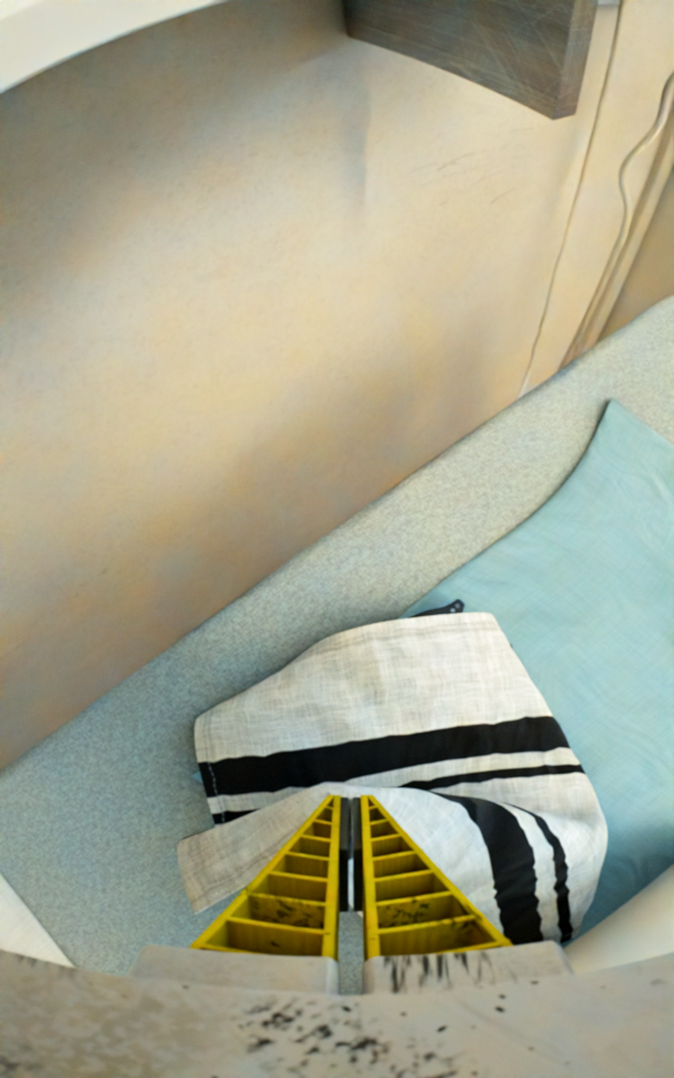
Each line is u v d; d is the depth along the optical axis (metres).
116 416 0.489
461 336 0.774
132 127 0.270
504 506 0.299
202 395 0.545
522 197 0.569
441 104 0.384
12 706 0.796
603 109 0.486
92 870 0.251
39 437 0.444
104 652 0.867
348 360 0.655
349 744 0.246
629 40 0.386
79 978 0.052
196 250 0.392
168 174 0.318
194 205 0.354
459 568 0.289
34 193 0.269
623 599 0.279
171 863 0.252
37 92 0.211
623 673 0.268
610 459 0.303
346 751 0.245
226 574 0.935
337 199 0.429
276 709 0.251
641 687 0.265
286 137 0.344
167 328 0.443
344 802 0.146
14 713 0.819
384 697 0.248
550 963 0.064
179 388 0.515
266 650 0.283
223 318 0.475
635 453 0.304
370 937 0.080
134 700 0.278
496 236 0.611
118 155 0.283
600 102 0.434
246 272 0.444
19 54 0.069
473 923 0.084
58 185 0.275
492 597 0.284
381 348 0.676
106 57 0.215
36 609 0.644
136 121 0.268
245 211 0.387
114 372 0.445
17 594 0.594
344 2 0.252
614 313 1.044
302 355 0.593
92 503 0.565
